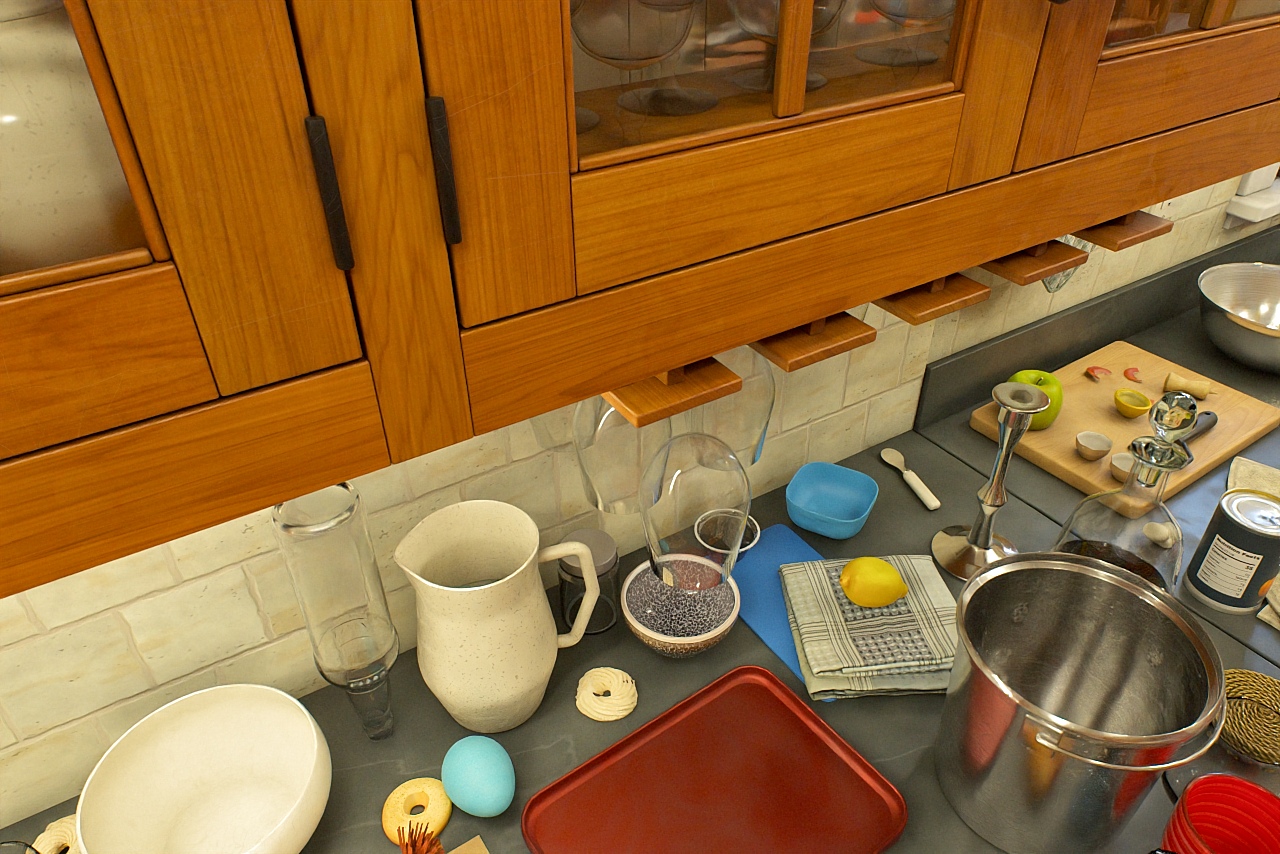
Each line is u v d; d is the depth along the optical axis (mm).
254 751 784
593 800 767
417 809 768
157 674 765
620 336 432
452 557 819
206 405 339
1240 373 1342
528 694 794
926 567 969
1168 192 648
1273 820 668
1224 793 686
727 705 847
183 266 308
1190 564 976
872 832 742
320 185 316
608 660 901
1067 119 539
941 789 780
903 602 932
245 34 284
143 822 729
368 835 749
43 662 702
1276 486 1105
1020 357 1279
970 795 731
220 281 318
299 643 832
